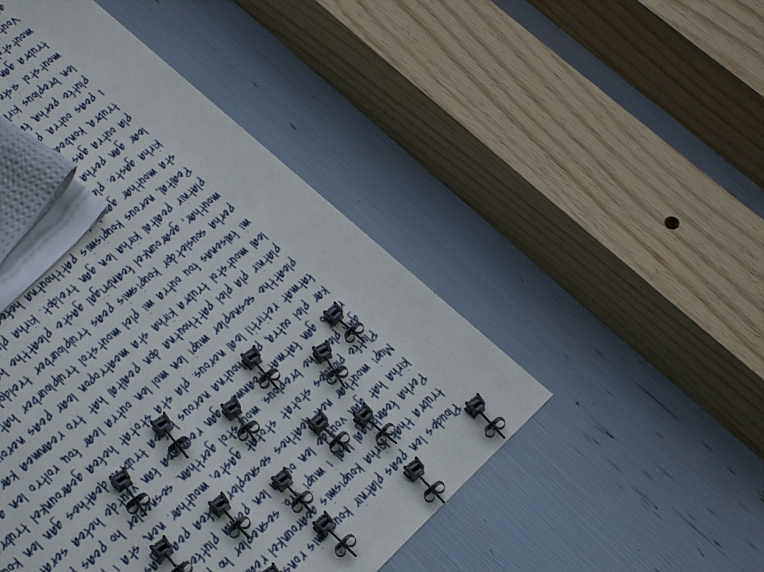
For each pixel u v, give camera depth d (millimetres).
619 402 456
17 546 430
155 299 466
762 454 447
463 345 463
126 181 485
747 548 437
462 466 445
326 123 498
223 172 488
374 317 466
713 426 454
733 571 434
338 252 476
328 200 485
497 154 450
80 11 515
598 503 442
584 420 453
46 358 456
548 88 461
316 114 499
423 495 441
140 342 460
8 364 455
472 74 463
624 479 445
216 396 453
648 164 450
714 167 495
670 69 487
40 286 467
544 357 462
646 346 457
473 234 481
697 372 444
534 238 466
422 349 462
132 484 438
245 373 456
